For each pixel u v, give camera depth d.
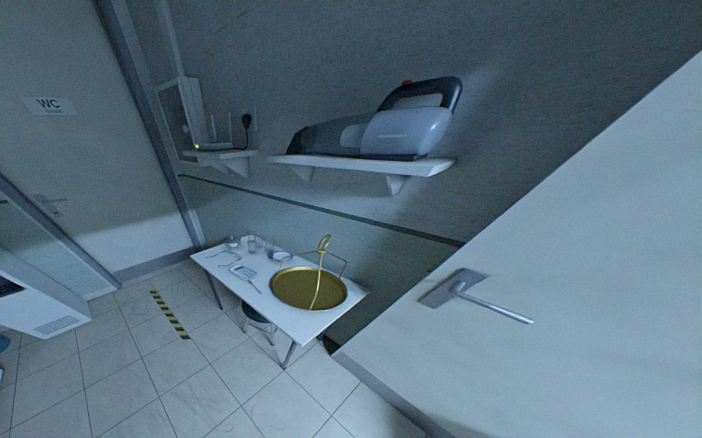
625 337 0.309
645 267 0.263
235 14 0.560
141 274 1.925
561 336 0.364
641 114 0.215
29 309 1.158
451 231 0.491
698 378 0.281
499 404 0.533
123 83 1.047
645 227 0.248
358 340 0.865
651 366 0.306
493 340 0.455
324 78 0.498
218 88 0.761
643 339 0.297
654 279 0.263
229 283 0.835
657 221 0.241
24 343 1.356
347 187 0.618
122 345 1.313
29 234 1.172
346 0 0.396
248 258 0.993
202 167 1.206
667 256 0.248
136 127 1.194
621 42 0.250
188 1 0.643
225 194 1.193
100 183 1.268
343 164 0.457
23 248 1.198
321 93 0.521
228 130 0.855
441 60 0.356
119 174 1.297
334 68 0.472
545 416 0.463
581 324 0.337
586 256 0.294
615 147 0.235
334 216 0.716
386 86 0.426
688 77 0.191
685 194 0.221
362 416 0.942
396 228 0.583
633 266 0.270
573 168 0.262
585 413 0.402
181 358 1.221
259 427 0.922
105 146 1.167
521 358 0.433
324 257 0.881
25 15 0.779
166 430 0.926
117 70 1.007
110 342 1.336
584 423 0.413
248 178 0.946
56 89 0.935
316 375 1.105
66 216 1.276
